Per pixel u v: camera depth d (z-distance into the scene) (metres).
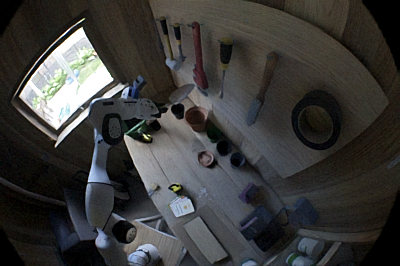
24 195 0.553
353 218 0.128
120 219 0.401
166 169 0.823
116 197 1.282
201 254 0.537
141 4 0.529
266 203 0.631
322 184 0.288
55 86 3.834
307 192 0.380
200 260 0.516
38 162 0.724
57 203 1.175
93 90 2.314
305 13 0.114
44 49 0.310
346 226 0.155
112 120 0.397
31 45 0.207
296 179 0.424
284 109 0.304
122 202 1.448
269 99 0.336
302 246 0.378
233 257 0.499
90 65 4.194
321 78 0.161
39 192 0.857
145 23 0.650
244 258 0.485
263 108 0.381
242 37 0.275
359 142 0.127
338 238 0.164
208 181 0.753
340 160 0.198
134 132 0.893
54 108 3.327
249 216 0.582
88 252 1.075
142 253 0.554
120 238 0.332
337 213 0.218
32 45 0.214
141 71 0.917
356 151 0.140
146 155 0.888
